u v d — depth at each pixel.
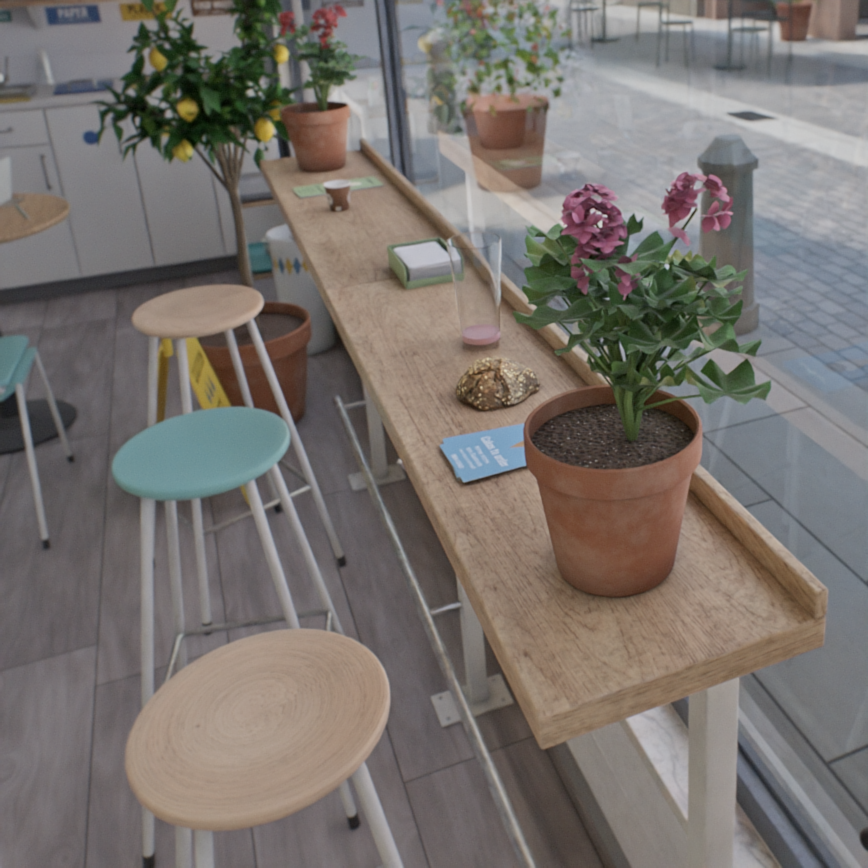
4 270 4.604
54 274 4.698
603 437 1.003
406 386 1.439
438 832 1.947
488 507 1.142
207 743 1.163
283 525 2.940
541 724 0.846
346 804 1.941
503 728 2.191
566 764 2.072
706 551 1.054
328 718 1.194
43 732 2.211
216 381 3.127
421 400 1.396
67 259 4.700
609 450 0.976
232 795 1.092
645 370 0.938
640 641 0.928
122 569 2.760
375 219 2.228
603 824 1.892
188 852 1.350
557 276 0.967
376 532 2.896
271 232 4.005
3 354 2.955
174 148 2.860
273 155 4.940
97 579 2.720
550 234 0.928
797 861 1.292
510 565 1.040
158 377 2.884
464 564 1.044
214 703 1.222
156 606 2.608
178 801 1.087
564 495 0.936
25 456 3.357
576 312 0.911
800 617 0.954
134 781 1.117
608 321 0.953
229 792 1.096
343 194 2.279
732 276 0.933
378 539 2.863
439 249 1.899
